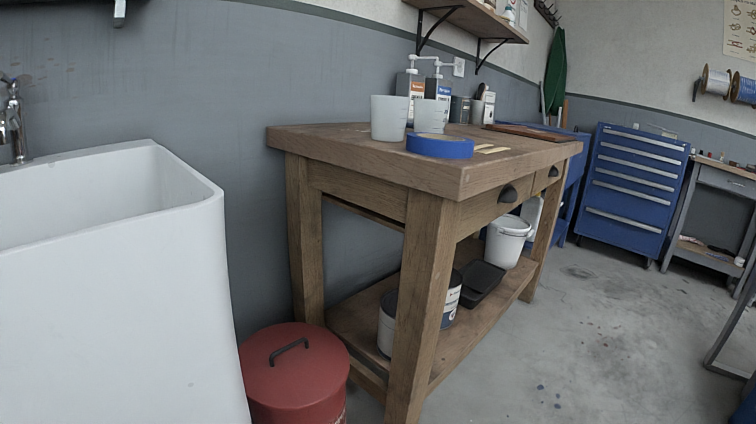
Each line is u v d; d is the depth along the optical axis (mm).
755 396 544
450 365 830
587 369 1053
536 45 2007
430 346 623
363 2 838
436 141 456
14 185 280
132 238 179
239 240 772
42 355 132
